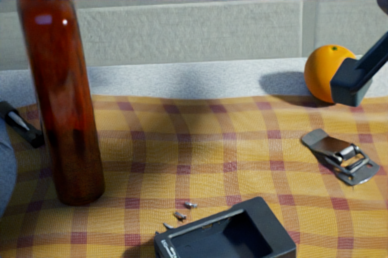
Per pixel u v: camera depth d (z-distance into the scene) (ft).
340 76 1.870
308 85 2.772
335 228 2.439
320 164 2.619
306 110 2.791
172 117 2.804
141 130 2.767
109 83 2.947
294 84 2.897
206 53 3.303
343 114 2.769
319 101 2.822
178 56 3.311
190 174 2.615
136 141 2.730
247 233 2.425
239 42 3.274
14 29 3.237
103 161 2.671
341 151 2.591
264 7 3.185
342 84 1.856
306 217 2.471
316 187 2.552
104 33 3.249
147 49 3.291
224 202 2.528
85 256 2.409
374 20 3.215
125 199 2.556
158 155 2.673
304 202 2.510
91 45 3.280
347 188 2.545
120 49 3.291
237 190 2.560
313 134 2.695
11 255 2.424
